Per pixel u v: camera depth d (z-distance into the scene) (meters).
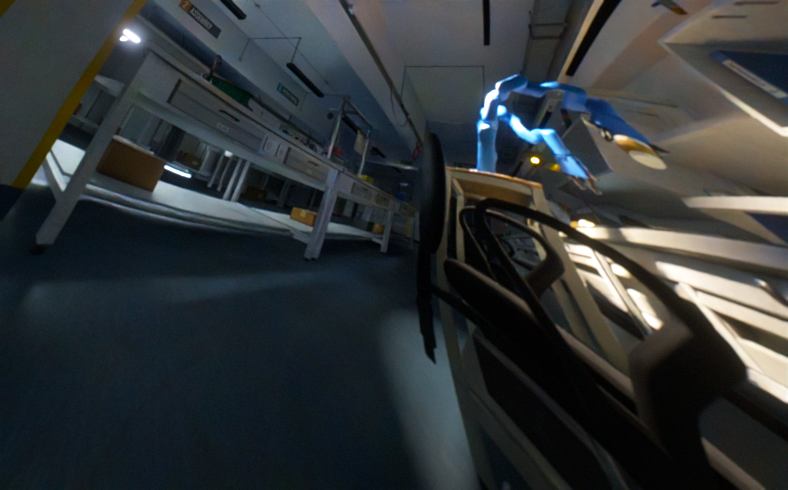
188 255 1.185
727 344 0.545
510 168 6.642
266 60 6.610
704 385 0.533
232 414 0.578
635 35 1.730
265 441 0.577
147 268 0.901
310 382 0.735
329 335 0.957
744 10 1.074
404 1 3.559
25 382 0.494
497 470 0.948
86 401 0.499
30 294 0.608
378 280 1.925
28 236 0.767
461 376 0.899
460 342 1.565
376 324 1.207
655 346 0.557
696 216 1.877
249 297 0.992
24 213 0.863
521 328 0.612
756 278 0.642
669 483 0.513
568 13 2.550
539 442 0.876
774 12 1.061
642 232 0.819
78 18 1.088
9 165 0.815
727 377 0.534
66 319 0.589
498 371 0.932
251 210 2.399
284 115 11.255
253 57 6.280
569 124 2.603
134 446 0.485
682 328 0.559
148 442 0.494
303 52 5.871
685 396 0.531
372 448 0.705
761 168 1.415
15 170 0.826
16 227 0.781
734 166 1.474
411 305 1.675
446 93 5.067
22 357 0.516
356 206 11.100
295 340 0.847
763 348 0.726
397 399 0.876
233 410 0.585
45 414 0.475
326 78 6.548
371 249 3.401
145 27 4.519
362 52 3.440
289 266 1.589
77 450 0.462
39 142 0.901
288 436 0.607
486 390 0.942
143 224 1.339
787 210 1.244
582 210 2.579
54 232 0.748
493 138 1.333
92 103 3.728
